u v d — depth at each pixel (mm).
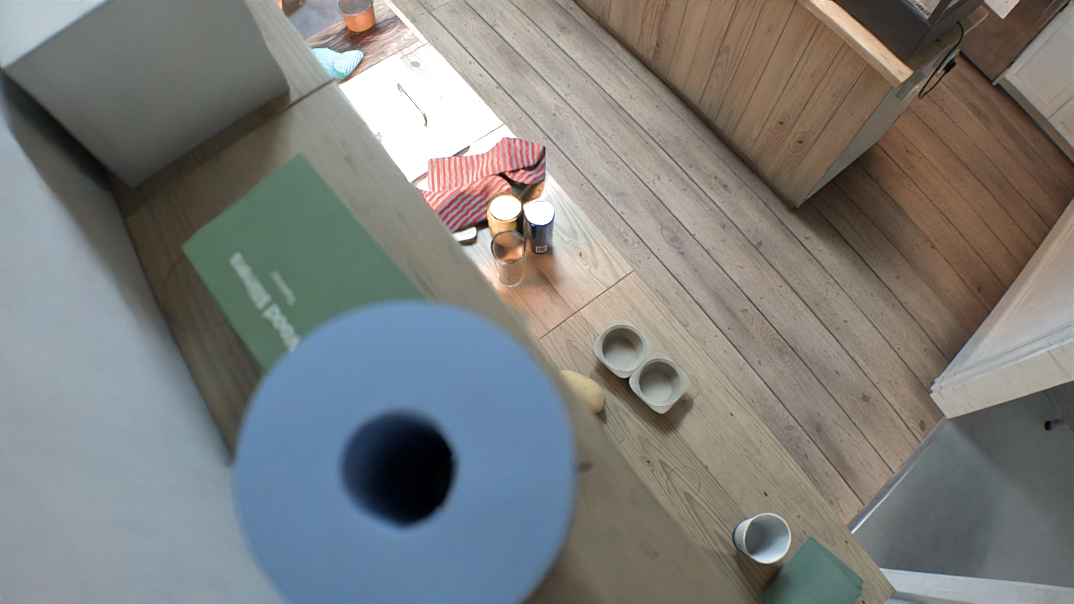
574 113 2481
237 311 334
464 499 196
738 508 1091
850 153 2047
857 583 1019
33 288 255
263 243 349
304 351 213
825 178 2119
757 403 2062
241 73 446
